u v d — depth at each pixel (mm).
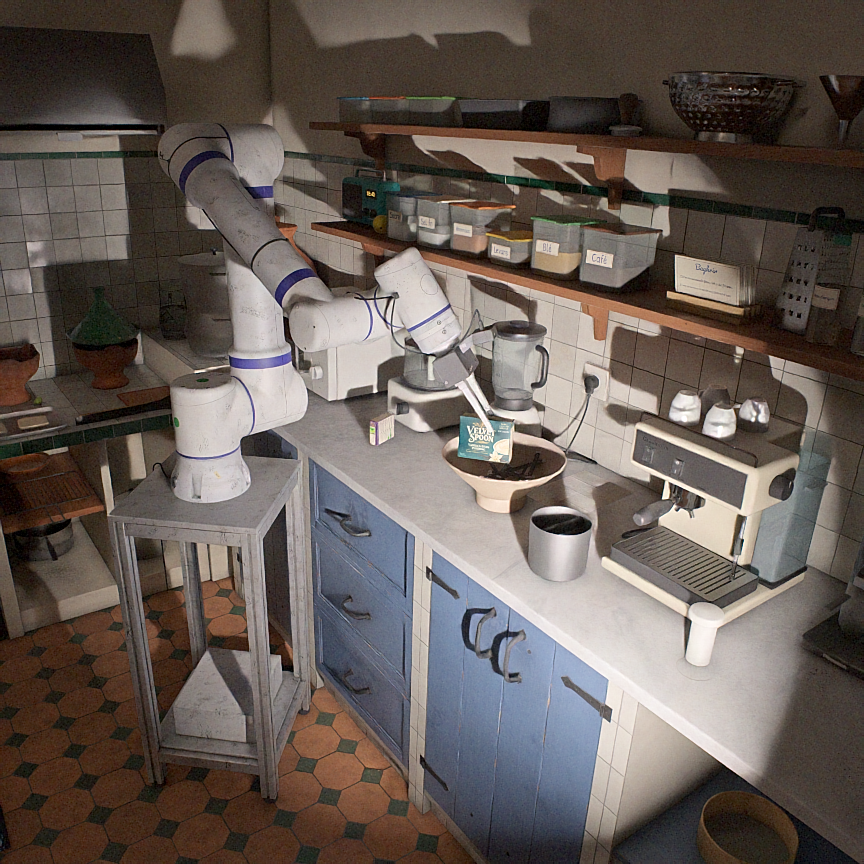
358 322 1539
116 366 2997
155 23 2940
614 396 2042
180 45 3019
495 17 2118
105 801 2117
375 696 2231
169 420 2817
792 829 1455
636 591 1563
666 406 1909
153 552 3123
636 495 1968
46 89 2249
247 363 1932
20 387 2857
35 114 2253
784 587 1544
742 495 1351
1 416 2708
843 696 1280
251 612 1893
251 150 1780
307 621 2370
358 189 2569
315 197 3146
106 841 1997
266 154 1810
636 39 1765
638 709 1347
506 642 1632
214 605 3002
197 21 3025
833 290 1323
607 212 1937
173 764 2254
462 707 1828
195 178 1648
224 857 1971
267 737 2042
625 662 1354
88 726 2379
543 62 2011
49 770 2209
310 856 1985
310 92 3020
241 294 1889
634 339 1949
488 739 1762
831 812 1055
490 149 2245
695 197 1726
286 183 3331
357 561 2131
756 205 1610
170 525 1826
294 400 2017
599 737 1446
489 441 1606
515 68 2097
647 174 1819
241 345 1938
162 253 3249
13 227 2889
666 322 1553
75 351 2949
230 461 1928
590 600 1529
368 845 2023
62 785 2161
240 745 2138
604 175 1832
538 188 2116
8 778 2173
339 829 2067
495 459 1615
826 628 1421
